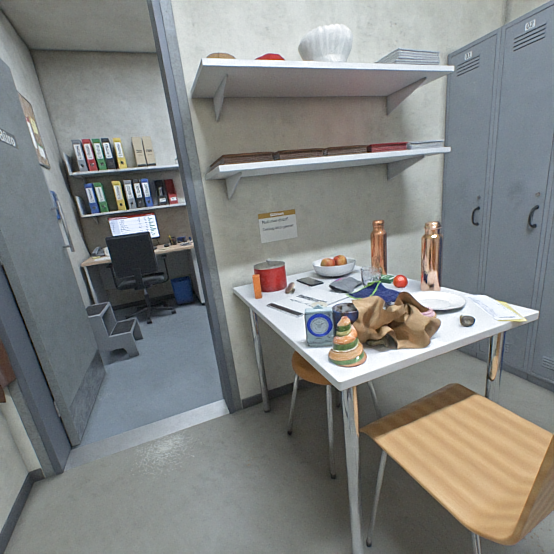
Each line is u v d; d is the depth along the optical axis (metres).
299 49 1.363
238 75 1.173
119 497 1.341
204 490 1.324
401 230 1.941
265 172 1.425
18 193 1.588
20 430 1.407
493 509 0.663
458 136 1.808
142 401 2.007
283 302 1.259
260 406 1.816
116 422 1.834
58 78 3.322
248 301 1.348
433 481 0.740
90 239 3.783
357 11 1.524
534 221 1.545
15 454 1.391
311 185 1.650
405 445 0.844
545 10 1.334
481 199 1.764
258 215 1.581
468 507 0.677
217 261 1.559
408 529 1.081
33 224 1.689
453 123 1.819
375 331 0.784
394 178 1.832
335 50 1.296
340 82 1.388
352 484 0.884
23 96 2.591
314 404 1.776
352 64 1.243
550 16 1.324
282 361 1.843
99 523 1.238
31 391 1.384
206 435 1.640
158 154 3.838
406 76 1.417
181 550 1.103
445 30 1.726
